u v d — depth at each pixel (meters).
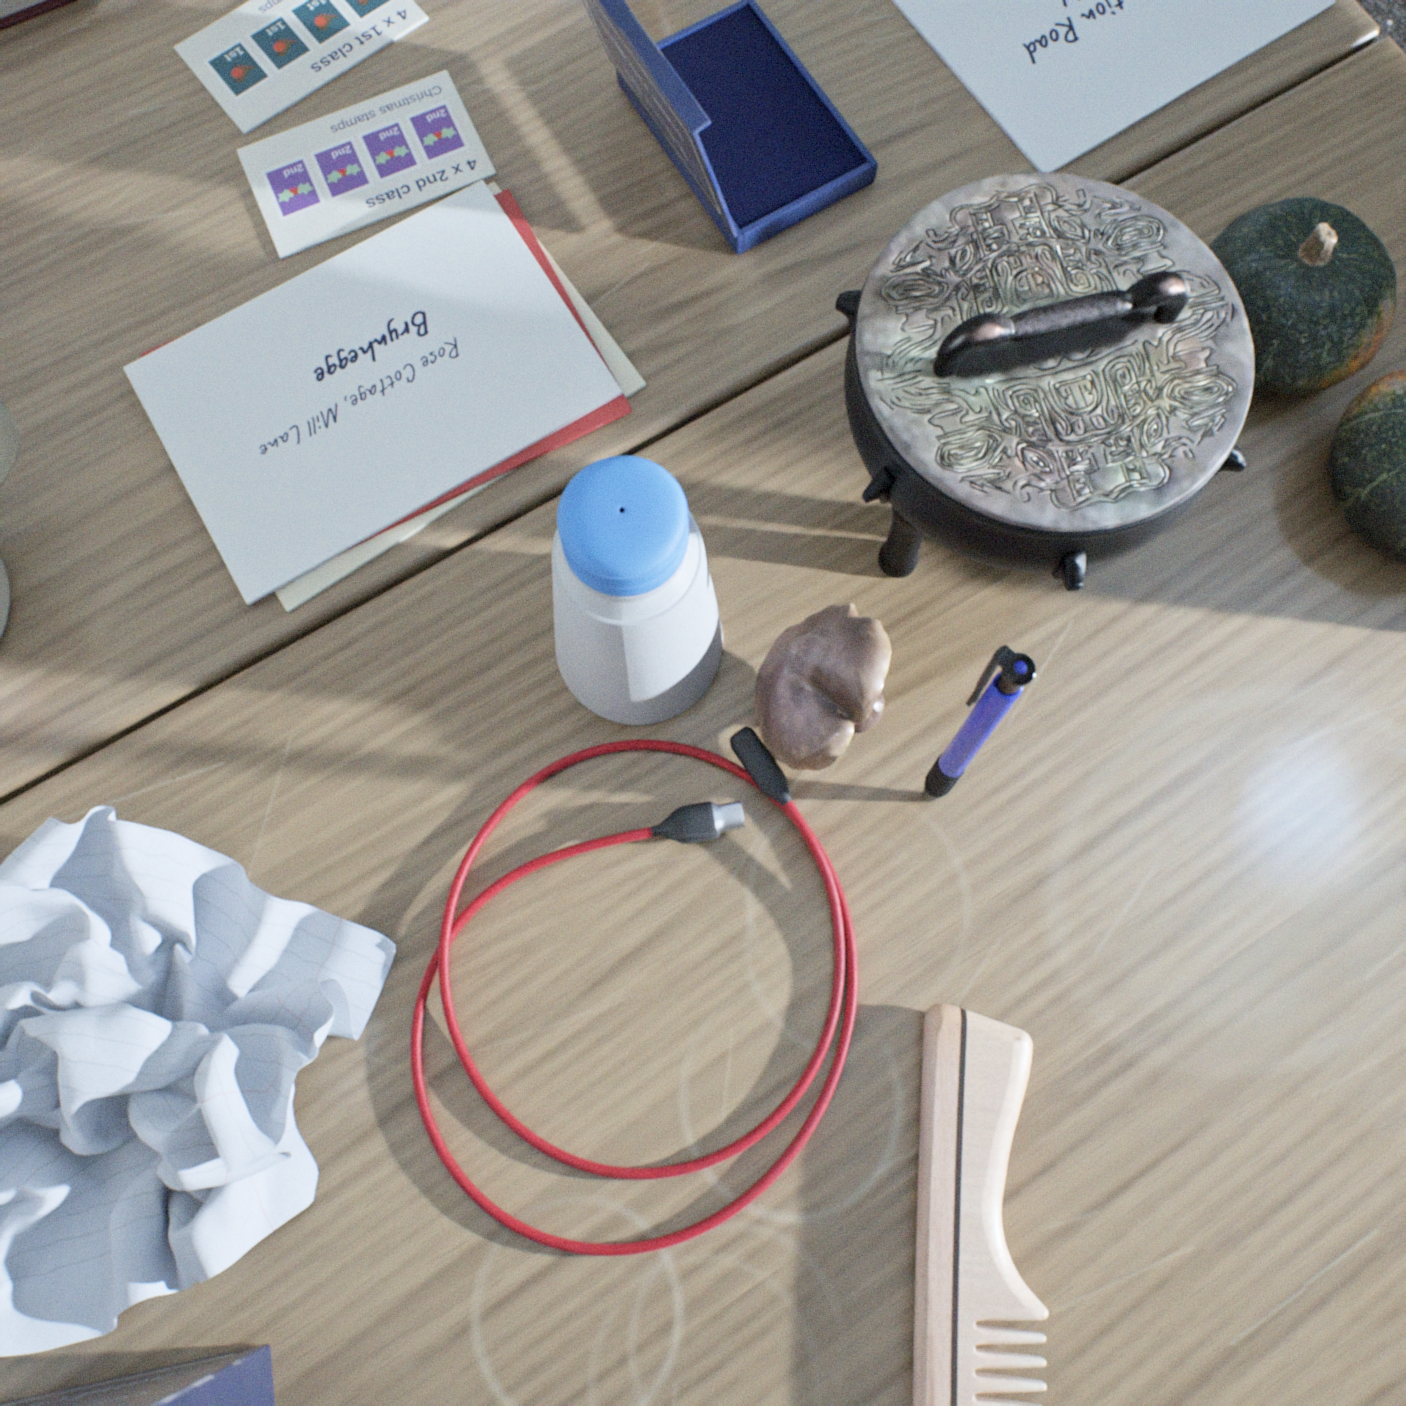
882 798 0.453
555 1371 0.397
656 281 0.521
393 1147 0.417
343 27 0.561
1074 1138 0.417
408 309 0.510
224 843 0.449
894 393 0.380
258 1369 0.384
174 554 0.484
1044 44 0.555
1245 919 0.439
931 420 0.377
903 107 0.547
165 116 0.549
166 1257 0.401
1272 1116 0.419
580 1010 0.431
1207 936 0.437
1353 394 0.502
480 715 0.463
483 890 0.443
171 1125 0.379
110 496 0.492
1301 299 0.459
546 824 0.450
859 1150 0.416
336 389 0.498
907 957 0.435
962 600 0.476
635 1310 0.402
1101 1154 0.415
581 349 0.503
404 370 0.501
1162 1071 0.423
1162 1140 0.417
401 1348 0.399
